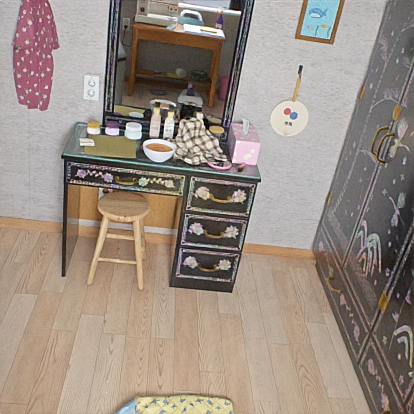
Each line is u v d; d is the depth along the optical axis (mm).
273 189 2934
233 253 2614
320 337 2566
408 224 1987
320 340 2547
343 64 2598
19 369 2115
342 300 2536
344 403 2223
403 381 1892
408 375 1864
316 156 2843
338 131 2775
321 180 2918
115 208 2533
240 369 2301
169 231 3044
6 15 2419
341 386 2305
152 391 2122
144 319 2485
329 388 2284
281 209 3001
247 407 2126
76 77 2575
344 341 2555
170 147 2438
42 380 2086
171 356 2305
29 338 2269
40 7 2358
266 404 2154
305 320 2662
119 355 2263
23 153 2763
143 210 2554
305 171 2886
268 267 3026
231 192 2440
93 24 2454
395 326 1995
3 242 2843
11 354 2176
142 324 2453
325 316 2715
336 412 2174
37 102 2590
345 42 2544
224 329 2510
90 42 2494
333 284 2678
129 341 2345
